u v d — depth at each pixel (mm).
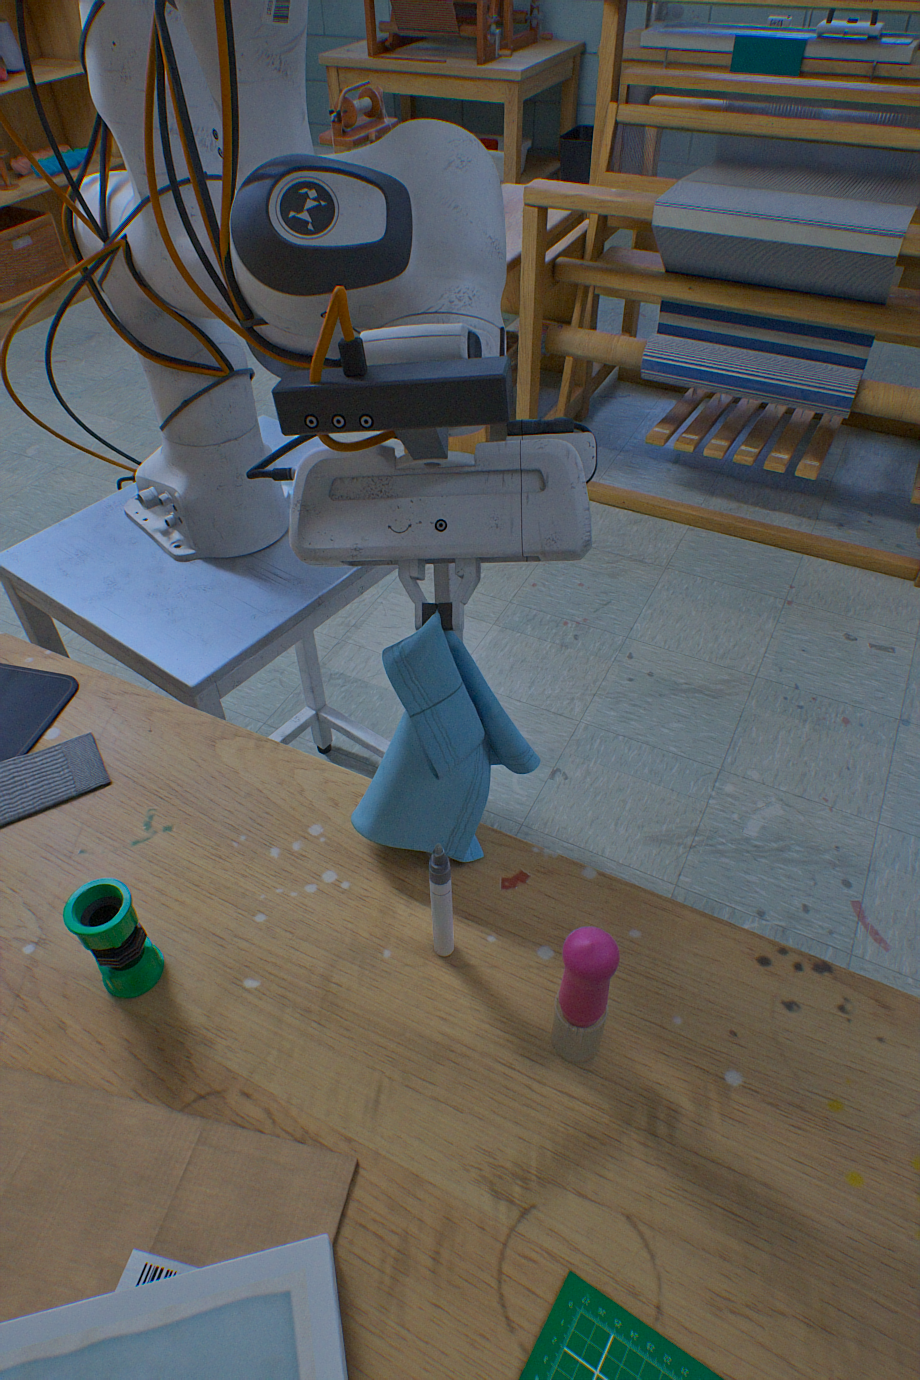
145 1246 522
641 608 2134
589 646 2038
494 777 1761
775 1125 567
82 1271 513
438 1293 505
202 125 782
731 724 1853
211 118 791
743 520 2317
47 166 3329
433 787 657
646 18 3764
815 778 1744
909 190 1992
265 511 1054
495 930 671
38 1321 481
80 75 3402
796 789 1725
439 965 651
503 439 2738
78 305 3591
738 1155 555
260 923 679
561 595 2175
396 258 529
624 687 1939
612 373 3055
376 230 521
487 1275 511
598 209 1942
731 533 2336
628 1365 478
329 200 516
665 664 1990
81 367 3168
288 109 626
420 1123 572
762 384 2087
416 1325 494
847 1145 558
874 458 2616
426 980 643
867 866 1595
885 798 1706
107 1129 569
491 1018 622
